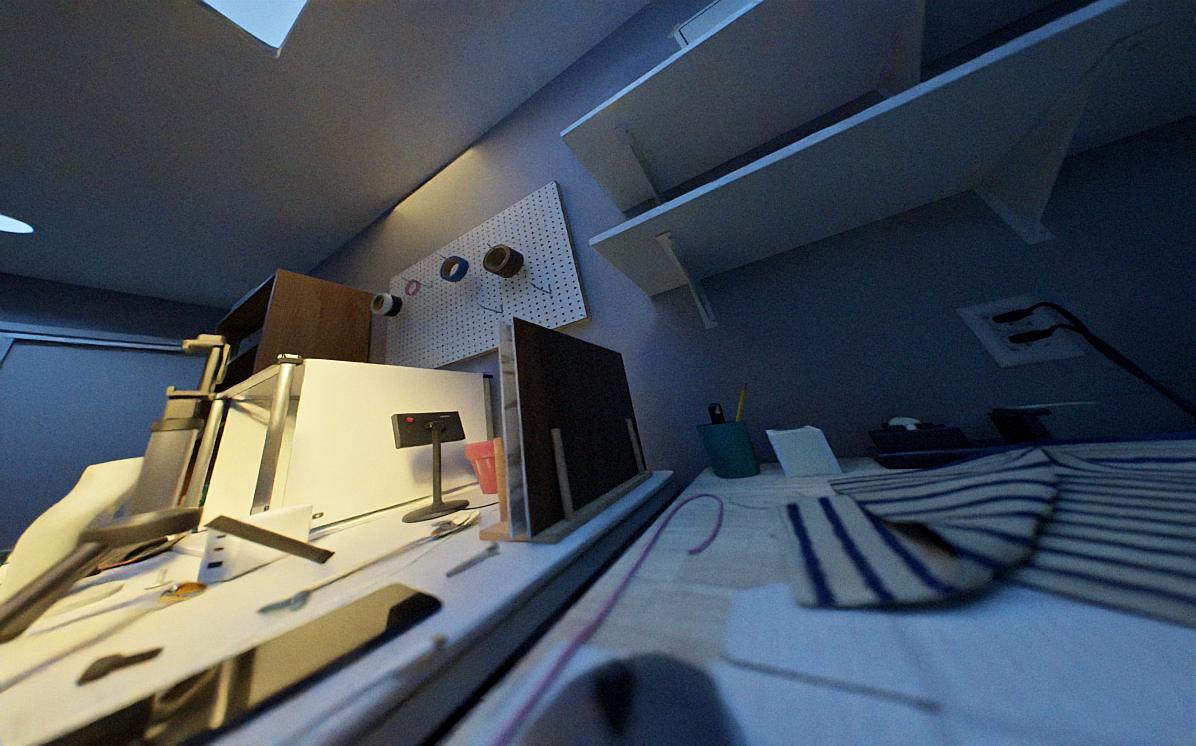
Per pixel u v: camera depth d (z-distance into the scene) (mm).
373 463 488
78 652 190
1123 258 342
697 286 581
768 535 211
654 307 619
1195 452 220
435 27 842
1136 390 317
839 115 530
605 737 64
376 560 266
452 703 143
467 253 967
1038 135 331
